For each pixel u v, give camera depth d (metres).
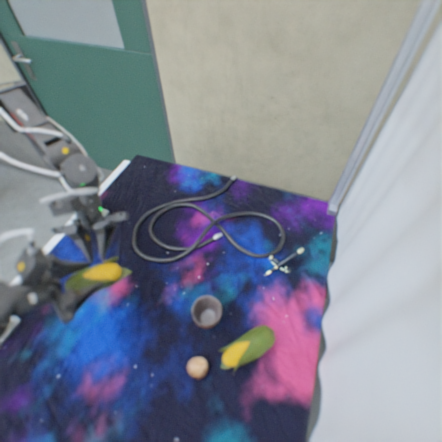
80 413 0.564
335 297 0.679
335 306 0.613
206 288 0.744
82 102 1.518
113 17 1.103
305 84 1.007
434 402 0.255
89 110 1.547
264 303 0.716
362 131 0.692
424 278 0.320
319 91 1.008
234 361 0.587
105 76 1.324
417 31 0.506
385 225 0.480
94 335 0.664
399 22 0.780
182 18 0.982
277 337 0.661
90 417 0.559
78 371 0.614
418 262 0.337
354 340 0.459
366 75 0.913
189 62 1.102
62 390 0.590
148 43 1.118
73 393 0.587
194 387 0.594
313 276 0.766
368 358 0.393
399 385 0.315
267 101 1.112
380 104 0.621
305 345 0.649
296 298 0.725
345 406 0.452
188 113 1.300
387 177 0.557
